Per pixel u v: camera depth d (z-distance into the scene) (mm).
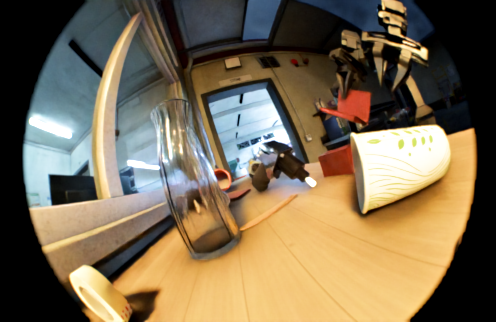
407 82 168
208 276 86
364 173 68
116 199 188
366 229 67
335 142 1501
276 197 279
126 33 216
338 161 220
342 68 224
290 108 1799
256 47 1758
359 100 224
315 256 74
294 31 1461
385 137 66
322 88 1972
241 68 1782
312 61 2058
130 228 140
